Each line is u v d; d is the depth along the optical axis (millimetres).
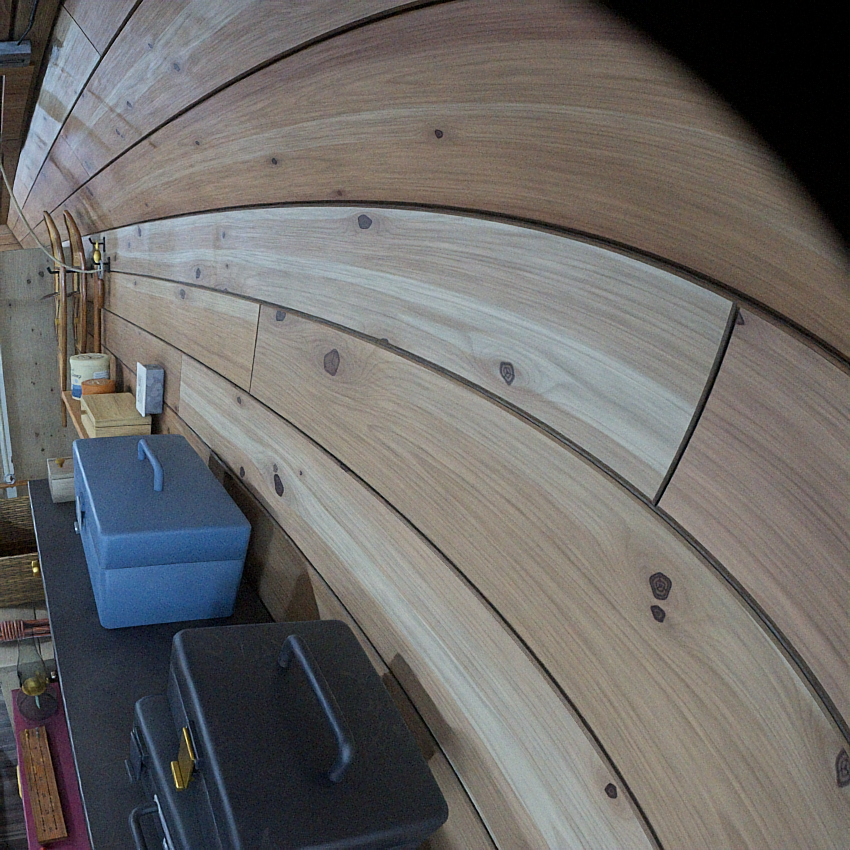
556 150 83
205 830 373
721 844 140
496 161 125
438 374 290
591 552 214
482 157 131
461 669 357
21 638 1492
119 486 629
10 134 833
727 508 116
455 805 382
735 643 128
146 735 454
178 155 439
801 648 88
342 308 365
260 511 662
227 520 577
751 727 122
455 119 118
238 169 369
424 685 407
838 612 63
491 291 207
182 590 633
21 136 892
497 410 250
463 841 374
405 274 272
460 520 321
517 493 259
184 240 630
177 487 631
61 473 851
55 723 1370
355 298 342
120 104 405
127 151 551
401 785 325
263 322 506
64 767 1282
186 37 191
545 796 281
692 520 139
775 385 60
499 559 293
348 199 278
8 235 4012
